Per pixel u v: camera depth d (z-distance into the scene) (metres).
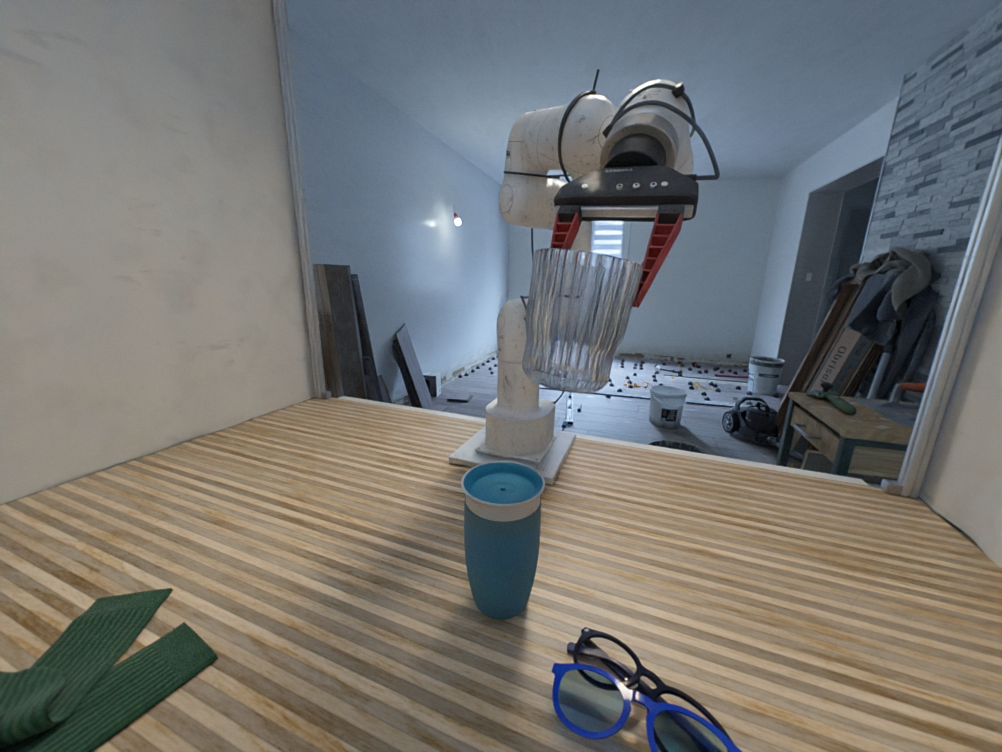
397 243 3.203
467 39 2.145
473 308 4.897
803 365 2.856
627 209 0.351
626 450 0.751
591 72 2.462
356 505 0.554
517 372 0.662
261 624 0.363
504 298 6.070
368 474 0.642
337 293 2.348
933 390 0.564
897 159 2.422
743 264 5.105
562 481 0.631
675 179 0.339
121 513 0.526
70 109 0.566
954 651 0.349
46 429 0.575
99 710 0.286
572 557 0.459
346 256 2.649
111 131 0.610
